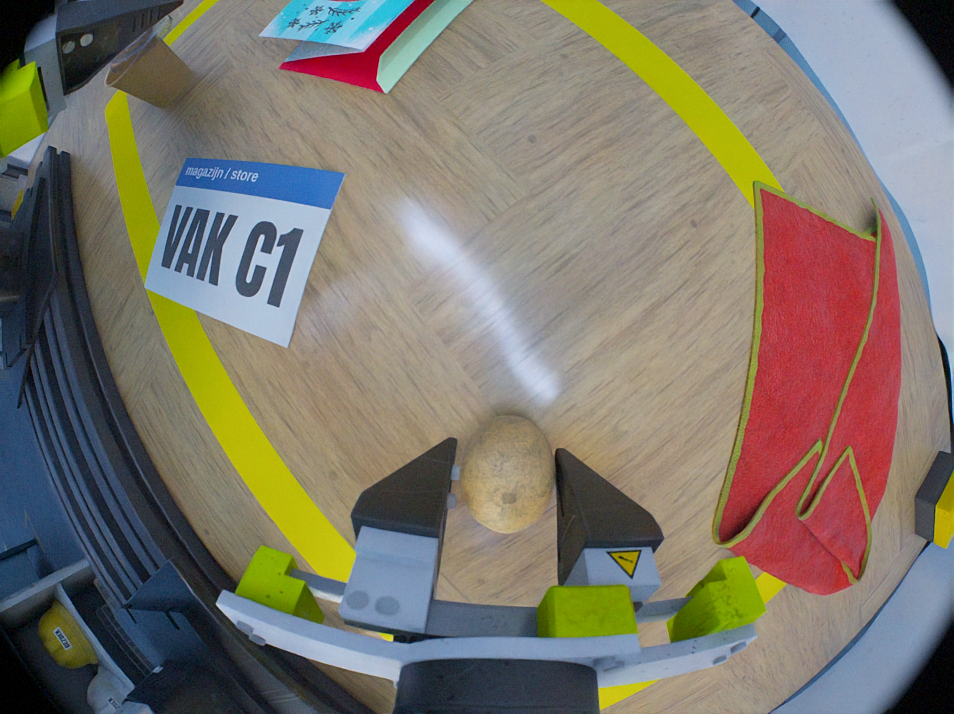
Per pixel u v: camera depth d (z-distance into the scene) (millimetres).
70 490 178
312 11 144
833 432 157
